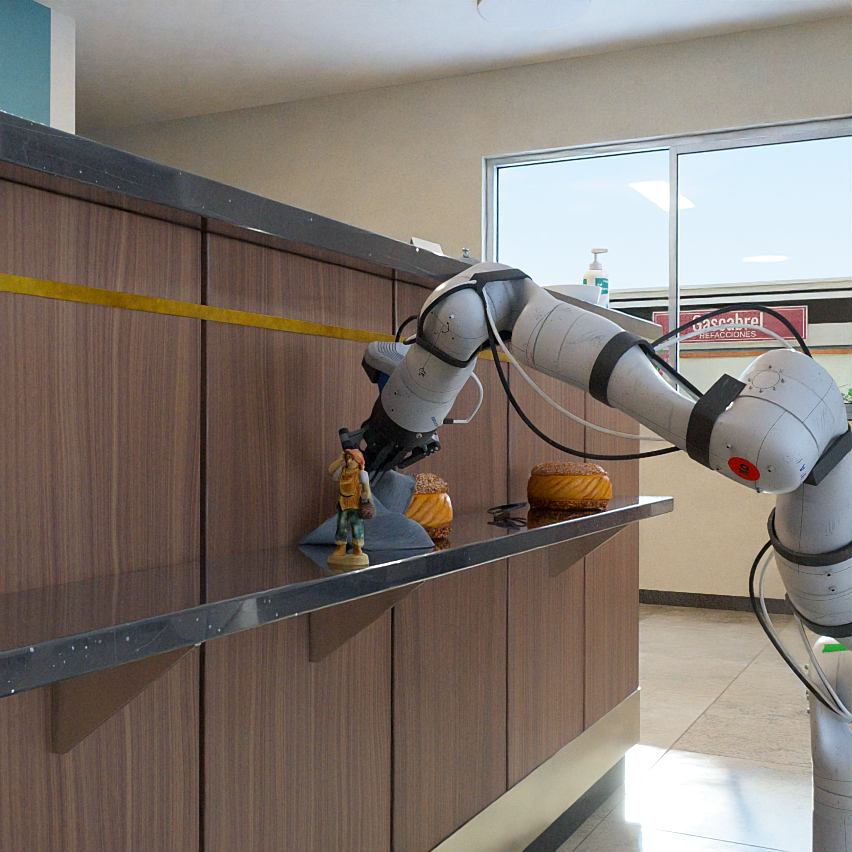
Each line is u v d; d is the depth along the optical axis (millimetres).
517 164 5779
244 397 1226
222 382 1190
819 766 1174
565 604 2193
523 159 5736
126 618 802
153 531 1090
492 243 5813
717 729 3140
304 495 1336
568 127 5557
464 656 1758
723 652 4211
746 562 5156
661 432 960
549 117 5603
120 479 1048
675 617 4978
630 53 5413
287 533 1303
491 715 1857
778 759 2859
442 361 1093
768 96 5117
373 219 6064
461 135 5825
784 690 3607
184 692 1134
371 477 1300
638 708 2664
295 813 1320
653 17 4999
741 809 2484
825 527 993
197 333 1151
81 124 6818
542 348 1007
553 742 2133
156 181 1018
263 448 1259
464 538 1380
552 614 2126
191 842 1144
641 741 3017
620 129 5435
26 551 944
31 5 4817
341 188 6157
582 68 5524
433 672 1657
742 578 5164
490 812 1847
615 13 4953
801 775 2728
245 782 1229
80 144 931
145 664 922
